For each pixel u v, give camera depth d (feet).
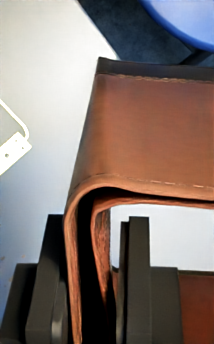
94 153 0.438
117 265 1.737
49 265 0.448
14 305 0.451
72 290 0.429
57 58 1.621
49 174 1.675
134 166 0.423
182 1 2.485
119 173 0.407
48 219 0.493
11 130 1.646
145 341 0.398
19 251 1.708
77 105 1.647
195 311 0.746
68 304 0.448
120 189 0.430
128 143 0.462
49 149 1.663
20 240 1.703
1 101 1.625
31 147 1.658
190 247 1.743
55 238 0.474
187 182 0.410
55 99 1.640
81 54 1.624
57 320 0.410
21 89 1.629
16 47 1.608
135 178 0.406
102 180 0.395
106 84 0.601
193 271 0.828
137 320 0.403
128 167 0.419
